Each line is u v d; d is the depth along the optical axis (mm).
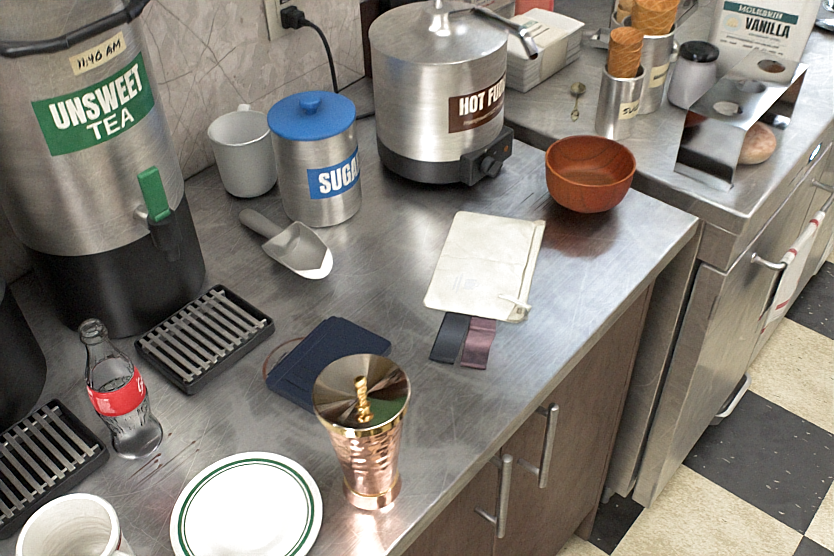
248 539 734
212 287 967
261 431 831
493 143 1107
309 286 990
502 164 1099
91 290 876
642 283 990
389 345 898
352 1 1265
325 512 760
